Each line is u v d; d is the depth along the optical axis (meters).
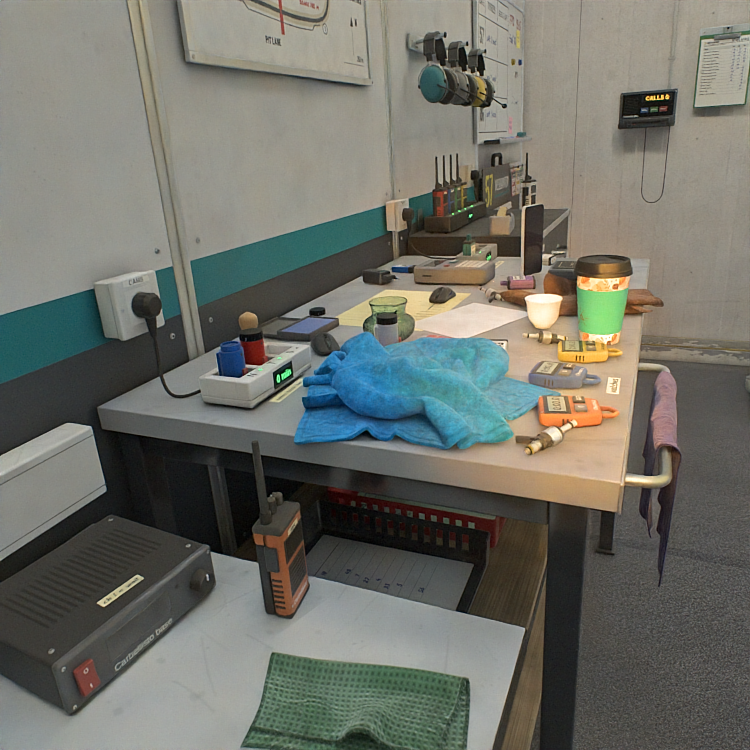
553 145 3.343
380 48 1.656
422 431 0.735
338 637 0.657
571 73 3.196
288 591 0.672
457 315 1.218
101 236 0.874
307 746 0.538
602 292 0.961
